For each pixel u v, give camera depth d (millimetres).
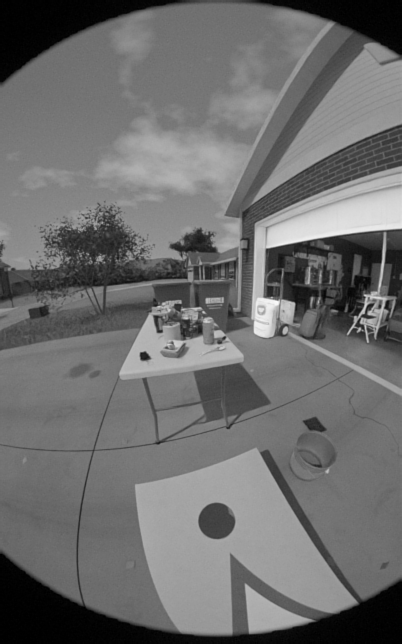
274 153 2132
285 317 3484
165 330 860
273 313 2531
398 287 4925
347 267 5446
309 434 769
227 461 598
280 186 2252
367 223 1343
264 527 336
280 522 346
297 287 4364
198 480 514
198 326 1020
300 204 1949
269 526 338
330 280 4408
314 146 1410
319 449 739
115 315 4342
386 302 5576
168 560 207
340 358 1911
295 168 1829
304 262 4594
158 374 649
